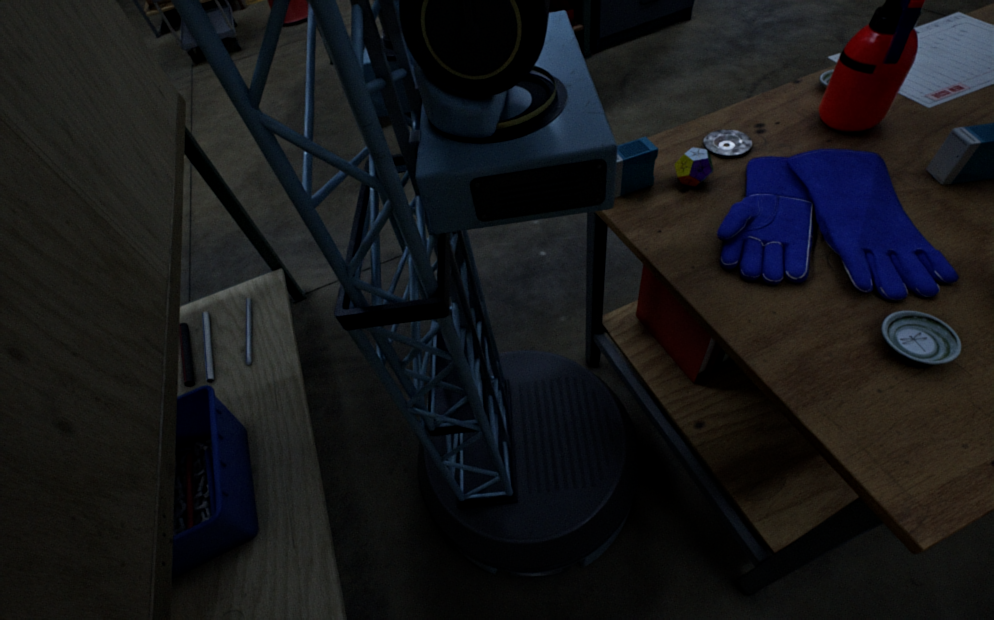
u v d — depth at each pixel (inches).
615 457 46.32
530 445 48.29
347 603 52.46
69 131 31.15
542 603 49.87
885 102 38.20
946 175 35.31
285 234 94.92
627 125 101.54
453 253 26.52
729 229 33.80
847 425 25.98
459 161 18.89
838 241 32.30
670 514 53.41
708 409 51.01
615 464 45.90
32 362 20.86
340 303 22.80
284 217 98.50
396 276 29.87
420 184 18.91
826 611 46.14
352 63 14.28
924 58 46.35
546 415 50.01
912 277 30.48
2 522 16.83
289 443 56.86
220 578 48.41
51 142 28.78
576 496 44.58
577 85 21.26
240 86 14.65
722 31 121.36
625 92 109.84
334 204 98.85
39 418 20.04
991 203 34.12
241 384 63.35
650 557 51.08
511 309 74.89
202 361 66.82
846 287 31.47
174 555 45.37
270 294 73.31
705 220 37.09
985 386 26.23
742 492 45.47
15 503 17.56
